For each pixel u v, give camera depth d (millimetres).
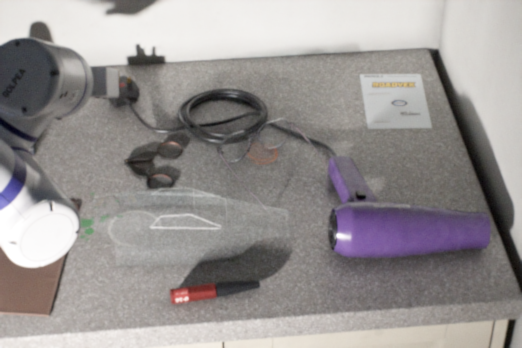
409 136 2049
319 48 2217
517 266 1861
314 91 2138
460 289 1786
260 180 1959
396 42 2229
